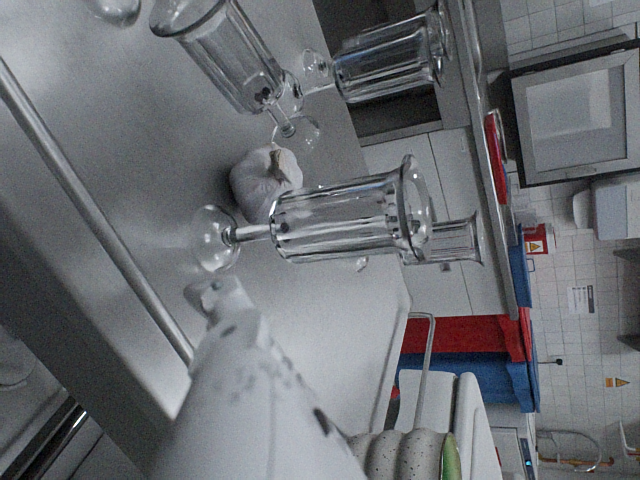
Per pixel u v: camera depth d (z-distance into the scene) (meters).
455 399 0.813
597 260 2.456
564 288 2.616
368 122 2.090
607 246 2.393
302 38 0.483
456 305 2.184
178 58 0.305
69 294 0.220
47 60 0.220
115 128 0.252
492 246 1.942
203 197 0.312
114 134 0.251
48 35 0.222
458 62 1.515
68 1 0.234
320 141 0.493
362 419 0.505
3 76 0.157
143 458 0.374
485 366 2.533
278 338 0.374
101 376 0.312
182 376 0.275
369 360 0.544
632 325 2.620
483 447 0.757
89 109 0.239
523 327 2.221
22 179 0.203
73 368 0.318
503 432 2.597
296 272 0.413
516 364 2.421
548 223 2.337
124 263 0.195
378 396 0.556
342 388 0.469
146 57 0.279
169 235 0.279
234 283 0.133
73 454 0.967
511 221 1.986
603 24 1.852
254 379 0.081
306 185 0.451
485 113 1.790
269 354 0.090
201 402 0.078
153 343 0.258
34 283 0.270
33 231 0.205
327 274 0.470
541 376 3.055
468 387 0.747
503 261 1.921
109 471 0.914
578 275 2.542
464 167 1.779
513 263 1.952
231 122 0.351
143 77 0.275
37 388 0.794
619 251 2.383
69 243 0.220
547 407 3.206
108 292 0.236
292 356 0.390
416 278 2.163
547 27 1.918
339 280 0.494
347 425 0.470
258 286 0.357
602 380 2.919
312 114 0.483
